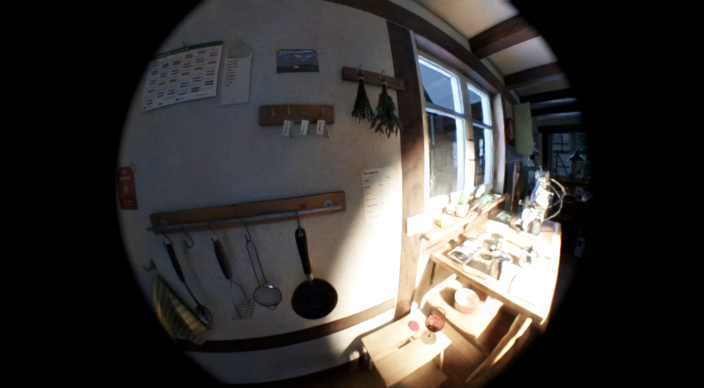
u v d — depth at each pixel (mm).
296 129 420
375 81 479
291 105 388
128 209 205
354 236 539
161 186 268
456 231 825
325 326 541
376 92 505
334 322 556
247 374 397
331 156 472
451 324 607
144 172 234
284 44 359
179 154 287
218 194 351
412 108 576
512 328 300
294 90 400
